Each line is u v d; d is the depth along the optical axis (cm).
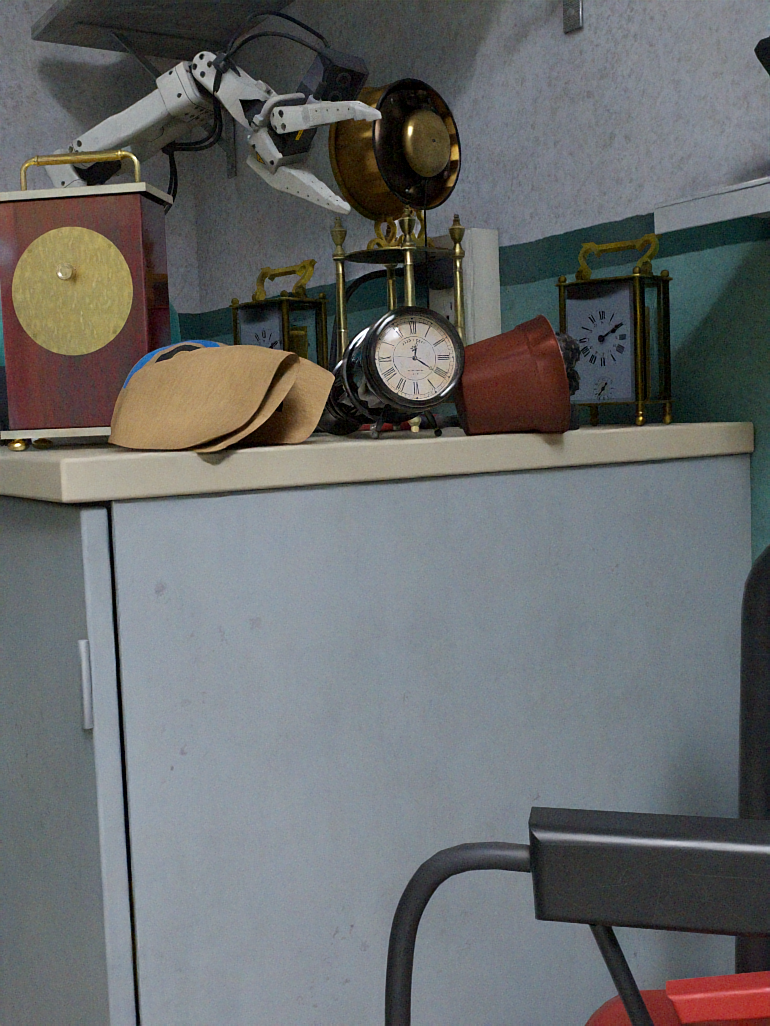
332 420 101.2
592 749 88.3
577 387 84.8
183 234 181.4
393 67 134.8
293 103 94.5
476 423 81.8
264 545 72.9
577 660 87.1
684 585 92.7
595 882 50.2
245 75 99.7
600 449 86.7
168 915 70.6
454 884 81.9
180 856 70.8
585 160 109.8
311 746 75.3
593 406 100.4
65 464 65.6
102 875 68.7
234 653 72.1
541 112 114.4
